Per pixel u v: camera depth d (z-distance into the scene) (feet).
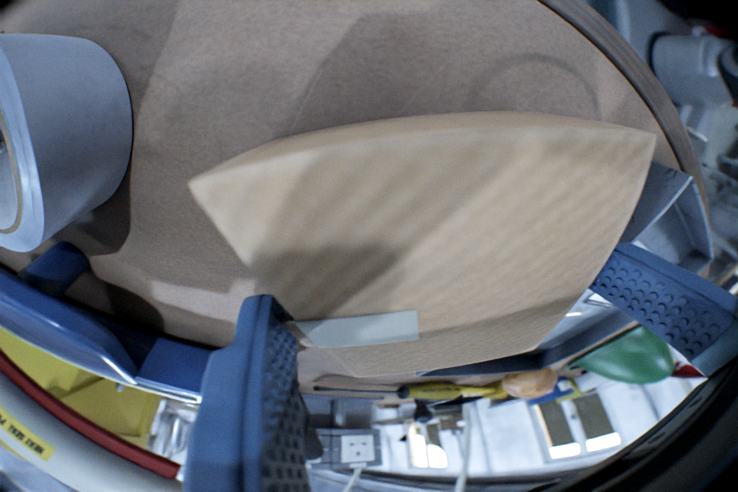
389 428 11.925
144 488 0.200
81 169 0.172
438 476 6.918
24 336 0.302
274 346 0.185
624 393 3.960
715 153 2.126
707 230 0.240
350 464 0.850
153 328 0.605
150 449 2.904
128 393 1.664
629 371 0.791
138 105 0.199
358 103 0.228
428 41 0.169
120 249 0.370
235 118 0.232
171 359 0.538
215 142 0.251
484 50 0.170
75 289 0.474
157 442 30.241
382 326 0.218
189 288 0.452
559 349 0.751
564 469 3.476
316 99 0.223
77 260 0.355
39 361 1.005
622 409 3.649
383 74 0.202
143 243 0.362
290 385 0.174
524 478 4.200
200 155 0.262
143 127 0.222
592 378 1.493
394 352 0.272
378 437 1.052
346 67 0.195
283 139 0.219
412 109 0.232
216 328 0.578
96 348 0.260
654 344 0.754
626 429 3.043
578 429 4.430
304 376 0.886
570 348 0.710
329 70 0.198
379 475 9.457
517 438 5.874
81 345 0.240
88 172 0.186
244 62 0.182
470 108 0.227
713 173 2.537
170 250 0.375
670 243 0.375
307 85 0.210
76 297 0.505
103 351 0.274
